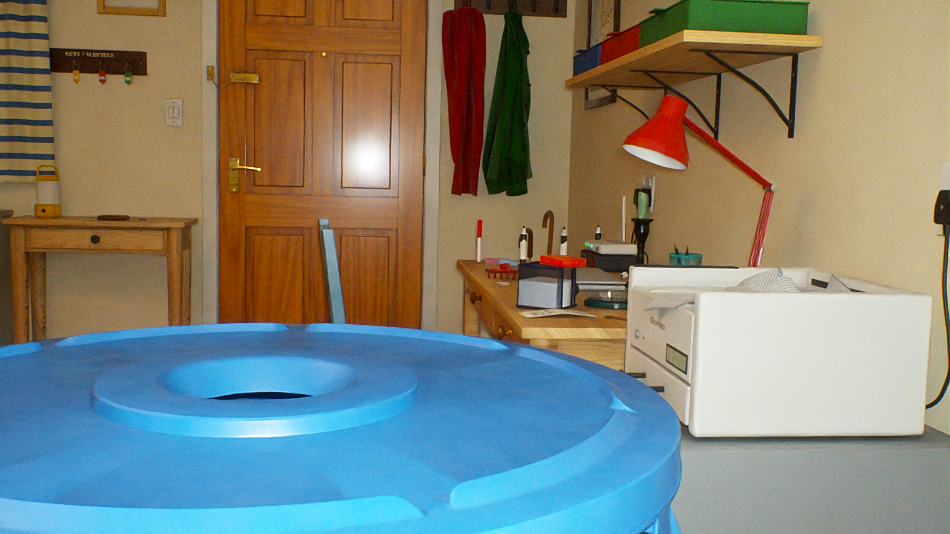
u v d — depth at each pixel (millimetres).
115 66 3965
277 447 641
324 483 572
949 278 1473
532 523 522
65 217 3878
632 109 3249
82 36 3953
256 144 4085
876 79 1693
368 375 803
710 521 1344
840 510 1365
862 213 1734
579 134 4055
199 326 1053
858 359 1387
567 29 4181
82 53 3945
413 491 562
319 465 606
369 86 4115
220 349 896
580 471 606
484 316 2659
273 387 854
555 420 730
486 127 4185
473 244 4233
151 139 4028
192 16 3995
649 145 1810
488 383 848
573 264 1991
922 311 1391
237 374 853
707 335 1357
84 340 976
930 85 1530
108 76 3981
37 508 499
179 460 608
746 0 1883
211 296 4111
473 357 961
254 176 4100
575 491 570
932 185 1520
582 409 765
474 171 4143
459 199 4204
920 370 1400
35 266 3944
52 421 689
